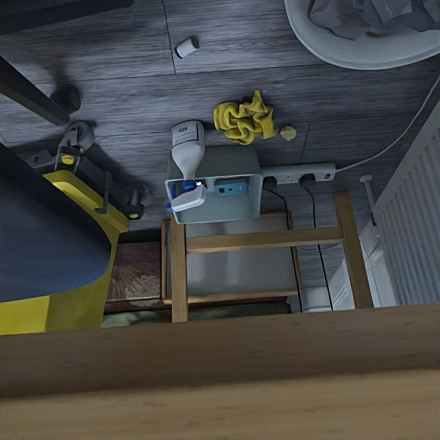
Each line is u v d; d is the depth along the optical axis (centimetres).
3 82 74.5
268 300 146.5
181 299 129.6
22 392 14.9
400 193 107.0
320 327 15.6
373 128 114.2
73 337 15.6
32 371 15.2
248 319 15.8
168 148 116.1
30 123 103.3
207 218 134.6
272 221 154.8
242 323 15.7
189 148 102.5
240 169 112.1
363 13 44.5
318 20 52.9
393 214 112.0
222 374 15.0
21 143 110.0
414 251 101.2
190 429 10.2
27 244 47.4
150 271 151.4
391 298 154.3
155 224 157.8
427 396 10.4
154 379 14.9
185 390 10.6
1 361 15.3
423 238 96.1
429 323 15.5
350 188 143.1
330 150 122.2
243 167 112.4
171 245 137.4
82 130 103.2
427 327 15.5
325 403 10.4
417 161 96.4
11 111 99.1
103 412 10.4
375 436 10.1
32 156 107.5
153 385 14.9
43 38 81.8
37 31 80.3
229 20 80.9
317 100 102.7
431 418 10.2
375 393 10.5
